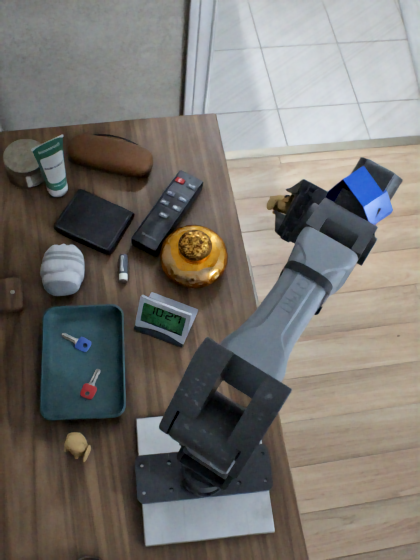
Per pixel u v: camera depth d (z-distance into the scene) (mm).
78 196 1195
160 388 1069
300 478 1866
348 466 1889
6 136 1264
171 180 1244
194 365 603
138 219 1203
